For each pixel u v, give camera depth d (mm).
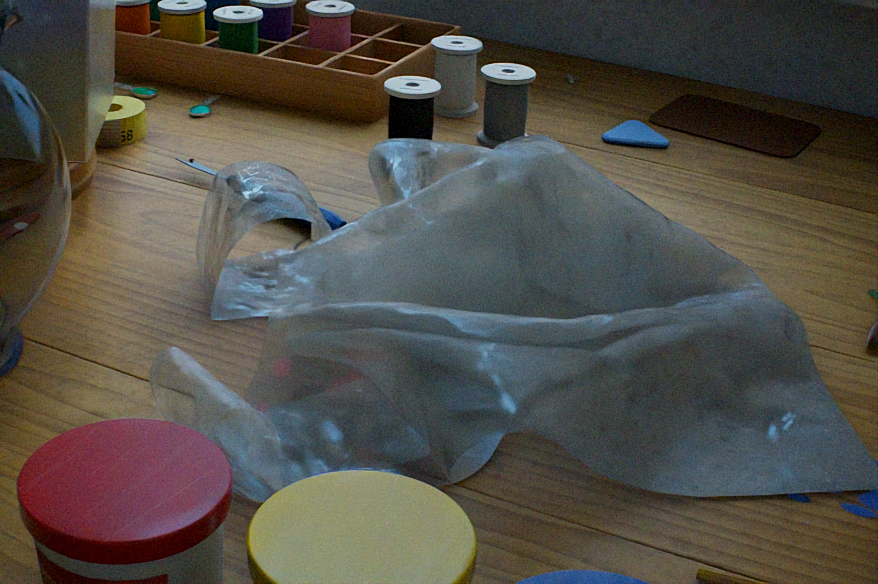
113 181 708
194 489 384
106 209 675
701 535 454
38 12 599
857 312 611
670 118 838
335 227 650
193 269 618
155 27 897
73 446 400
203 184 709
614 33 948
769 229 693
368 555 361
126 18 865
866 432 517
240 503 458
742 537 453
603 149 786
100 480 385
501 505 465
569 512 463
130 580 370
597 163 764
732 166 773
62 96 619
